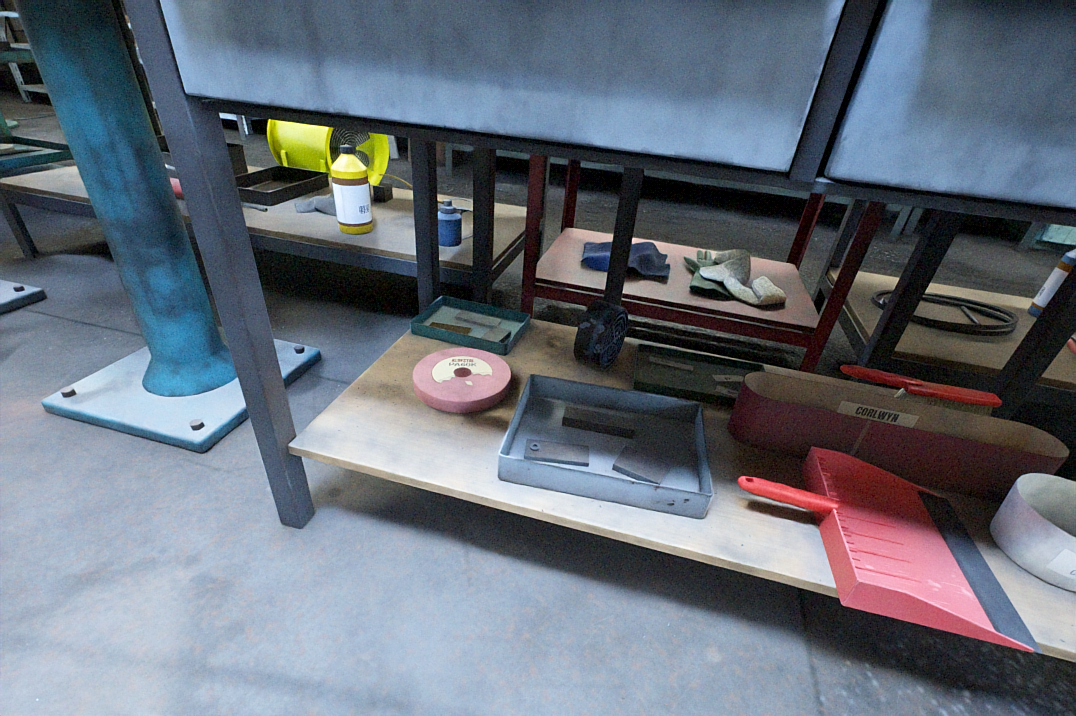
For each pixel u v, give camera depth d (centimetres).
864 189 41.1
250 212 147.2
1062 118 34.2
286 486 79.6
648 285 131.9
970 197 40.7
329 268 176.5
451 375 90.9
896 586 63.8
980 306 133.8
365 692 65.3
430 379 89.5
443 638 71.9
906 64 34.8
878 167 38.2
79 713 61.2
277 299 154.0
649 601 79.3
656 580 82.6
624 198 102.1
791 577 64.3
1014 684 73.4
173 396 106.5
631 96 39.9
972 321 127.0
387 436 80.0
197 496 89.3
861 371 95.1
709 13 36.0
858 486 78.6
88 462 94.0
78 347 124.6
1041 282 226.9
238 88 47.8
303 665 67.4
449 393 86.5
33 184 152.6
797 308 127.5
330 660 68.2
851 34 36.1
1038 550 66.0
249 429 104.8
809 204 147.3
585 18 38.0
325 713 63.0
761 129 38.8
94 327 132.8
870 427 77.8
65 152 192.1
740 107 38.4
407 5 40.6
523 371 98.8
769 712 67.3
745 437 84.8
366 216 137.4
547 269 135.5
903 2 33.3
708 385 99.5
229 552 80.6
